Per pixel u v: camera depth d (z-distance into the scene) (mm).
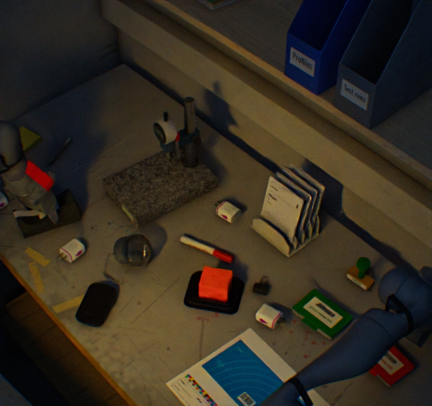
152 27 2095
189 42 2016
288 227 1779
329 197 1944
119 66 2310
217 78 1975
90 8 2238
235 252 1806
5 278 2633
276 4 1634
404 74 1326
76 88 2236
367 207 1844
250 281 1747
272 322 1639
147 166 1945
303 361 1599
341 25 1338
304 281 1747
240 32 1556
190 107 1813
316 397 1537
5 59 2123
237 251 1808
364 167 1700
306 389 1138
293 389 1114
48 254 1796
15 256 1790
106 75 2279
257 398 1536
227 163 2015
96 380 2307
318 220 1805
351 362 1151
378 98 1306
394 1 1331
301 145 1841
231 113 2101
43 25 2151
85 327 1654
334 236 1842
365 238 1911
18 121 2133
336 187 1901
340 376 1155
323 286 1737
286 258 1794
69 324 1658
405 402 1525
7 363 2591
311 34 1438
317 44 1471
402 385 1554
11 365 2586
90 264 1777
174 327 1658
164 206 1863
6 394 1747
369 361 1162
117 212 1892
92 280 1745
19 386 2528
